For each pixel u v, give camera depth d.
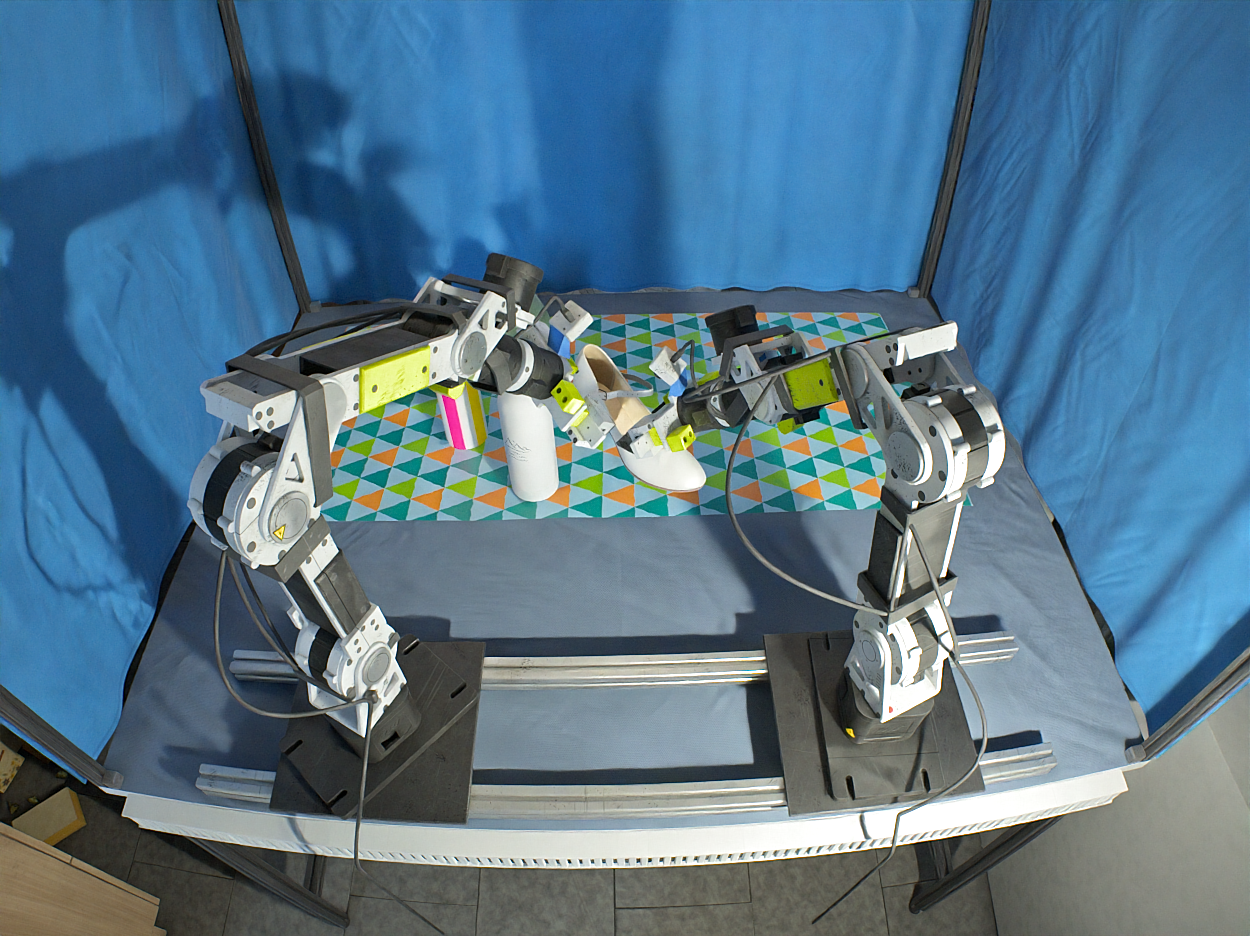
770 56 1.150
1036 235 1.030
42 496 0.704
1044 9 0.886
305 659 0.650
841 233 1.388
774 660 0.834
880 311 1.427
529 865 0.734
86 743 0.739
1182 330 0.708
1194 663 0.687
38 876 0.988
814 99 1.210
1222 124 0.595
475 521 1.047
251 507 0.481
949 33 1.100
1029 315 1.085
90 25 0.727
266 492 0.491
